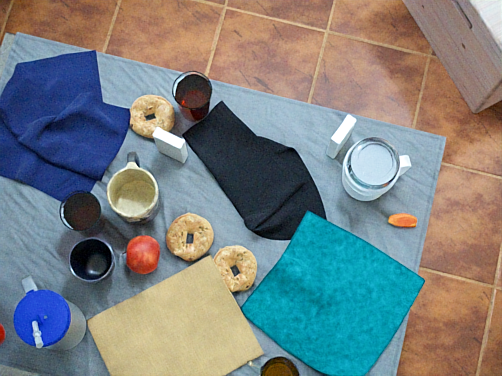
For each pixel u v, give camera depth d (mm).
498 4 2374
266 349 1699
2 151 1778
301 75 2761
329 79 2758
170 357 1691
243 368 1690
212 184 1773
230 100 1814
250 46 2783
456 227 2652
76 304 1717
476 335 2578
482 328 2583
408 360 2561
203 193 1769
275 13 2809
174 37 2789
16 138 1788
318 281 1717
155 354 1692
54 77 1821
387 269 1731
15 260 1737
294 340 1699
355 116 1807
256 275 1732
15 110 1790
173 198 1766
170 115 1778
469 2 2387
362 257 1735
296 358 1695
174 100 1814
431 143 1795
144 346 1695
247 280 1704
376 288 1722
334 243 1742
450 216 2660
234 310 1699
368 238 1749
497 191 2678
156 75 1826
